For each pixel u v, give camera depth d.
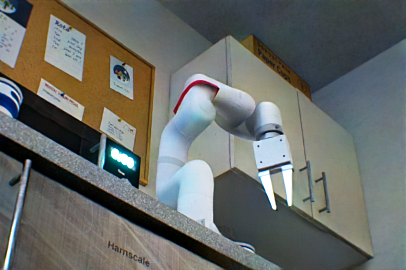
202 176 1.502
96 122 2.101
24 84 1.935
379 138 2.760
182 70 2.521
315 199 2.318
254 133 1.830
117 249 1.049
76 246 0.988
